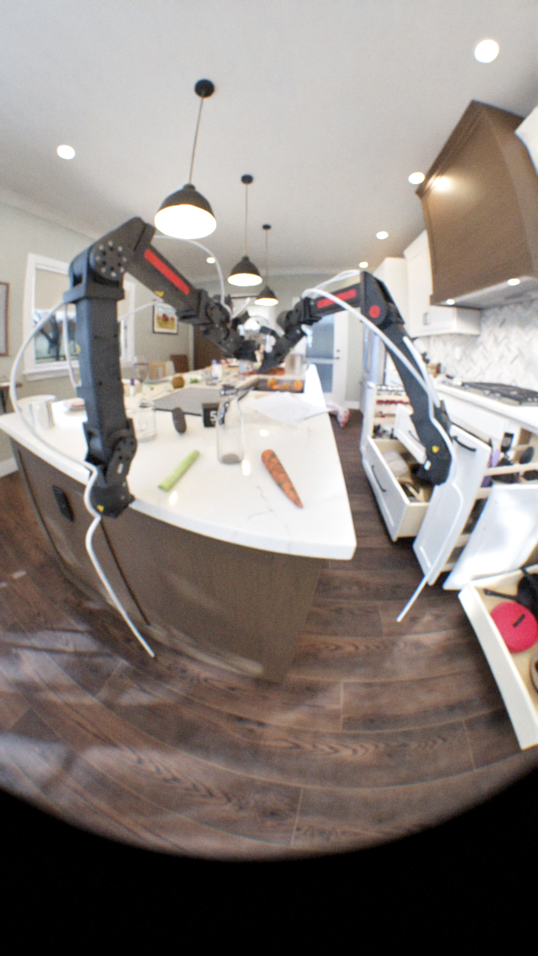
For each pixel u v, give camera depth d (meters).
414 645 0.397
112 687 0.261
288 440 0.570
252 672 0.385
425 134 0.805
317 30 0.349
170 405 0.871
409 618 0.520
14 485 1.167
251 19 0.318
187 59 0.505
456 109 0.530
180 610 0.404
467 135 0.621
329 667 0.403
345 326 3.893
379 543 1.006
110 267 0.230
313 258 3.442
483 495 0.524
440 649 0.336
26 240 1.353
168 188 1.635
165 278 0.344
